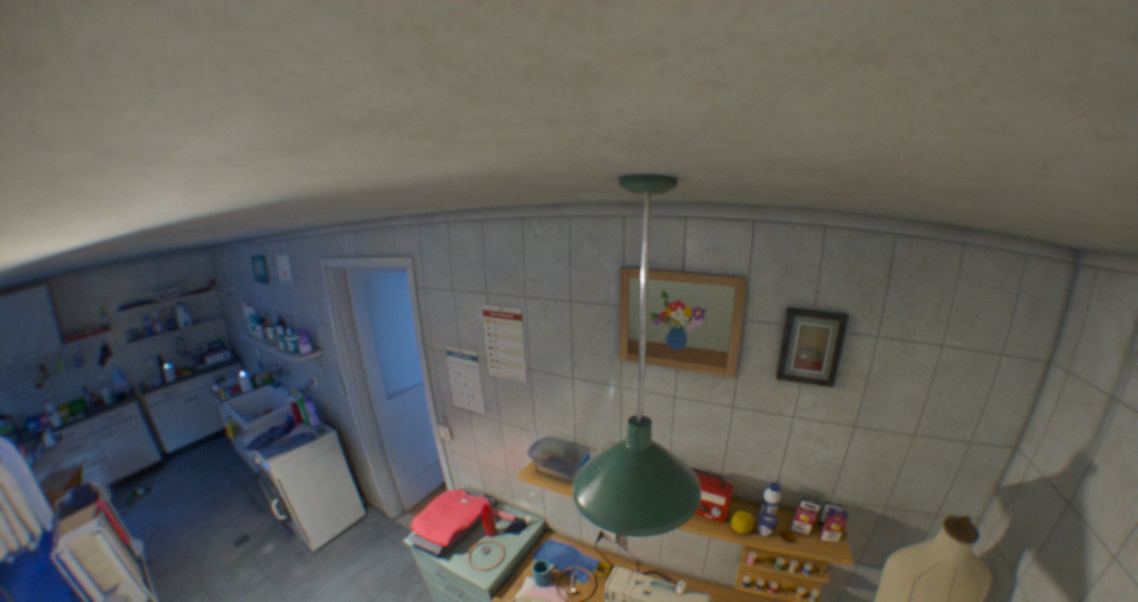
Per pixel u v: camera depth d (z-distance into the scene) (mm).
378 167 361
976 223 611
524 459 1608
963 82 113
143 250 1138
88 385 1792
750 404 1134
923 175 306
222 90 106
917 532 1024
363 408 2207
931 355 880
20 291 1018
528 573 1437
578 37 125
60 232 232
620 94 193
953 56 96
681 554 1434
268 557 1861
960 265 789
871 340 939
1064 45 62
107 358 1963
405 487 2559
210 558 1673
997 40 77
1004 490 839
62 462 1341
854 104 170
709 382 1165
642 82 174
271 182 339
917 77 121
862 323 937
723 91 180
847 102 169
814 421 1069
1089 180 168
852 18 93
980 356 822
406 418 2564
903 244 836
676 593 1097
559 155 374
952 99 132
